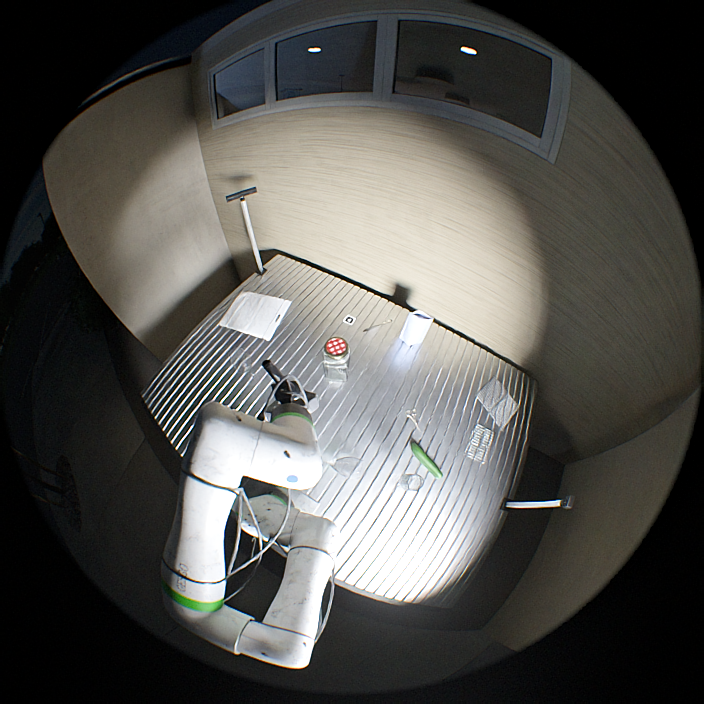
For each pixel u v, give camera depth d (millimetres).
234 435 286
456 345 1100
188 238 1564
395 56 321
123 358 1856
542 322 818
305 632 123
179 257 1577
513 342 1012
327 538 424
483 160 530
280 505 513
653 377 325
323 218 1168
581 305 613
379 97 516
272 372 551
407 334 1049
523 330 923
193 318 2056
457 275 973
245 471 284
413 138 606
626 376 522
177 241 1475
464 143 520
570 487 1047
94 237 708
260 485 695
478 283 930
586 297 574
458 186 669
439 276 1040
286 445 318
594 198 313
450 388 965
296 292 1264
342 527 639
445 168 641
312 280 1324
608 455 769
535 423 1289
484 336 1118
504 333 1016
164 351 1836
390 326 1151
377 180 836
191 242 1616
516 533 1049
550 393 1029
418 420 893
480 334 1127
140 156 694
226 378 948
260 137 881
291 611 171
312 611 187
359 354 1052
